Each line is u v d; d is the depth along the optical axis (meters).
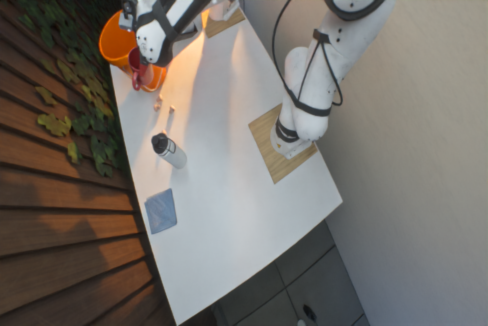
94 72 0.847
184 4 0.256
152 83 0.844
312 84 0.398
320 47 0.336
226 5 0.950
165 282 0.706
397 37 0.456
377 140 0.677
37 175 0.405
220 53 0.950
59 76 0.582
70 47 0.695
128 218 0.743
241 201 0.781
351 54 0.301
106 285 0.493
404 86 0.491
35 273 0.322
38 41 0.528
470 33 0.306
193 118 0.866
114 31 0.712
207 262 0.726
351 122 0.792
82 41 0.808
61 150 0.510
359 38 0.271
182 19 0.272
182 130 0.853
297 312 1.354
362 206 0.929
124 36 0.762
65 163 0.502
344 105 0.796
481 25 0.286
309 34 0.830
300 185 0.794
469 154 0.381
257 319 1.346
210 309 1.180
